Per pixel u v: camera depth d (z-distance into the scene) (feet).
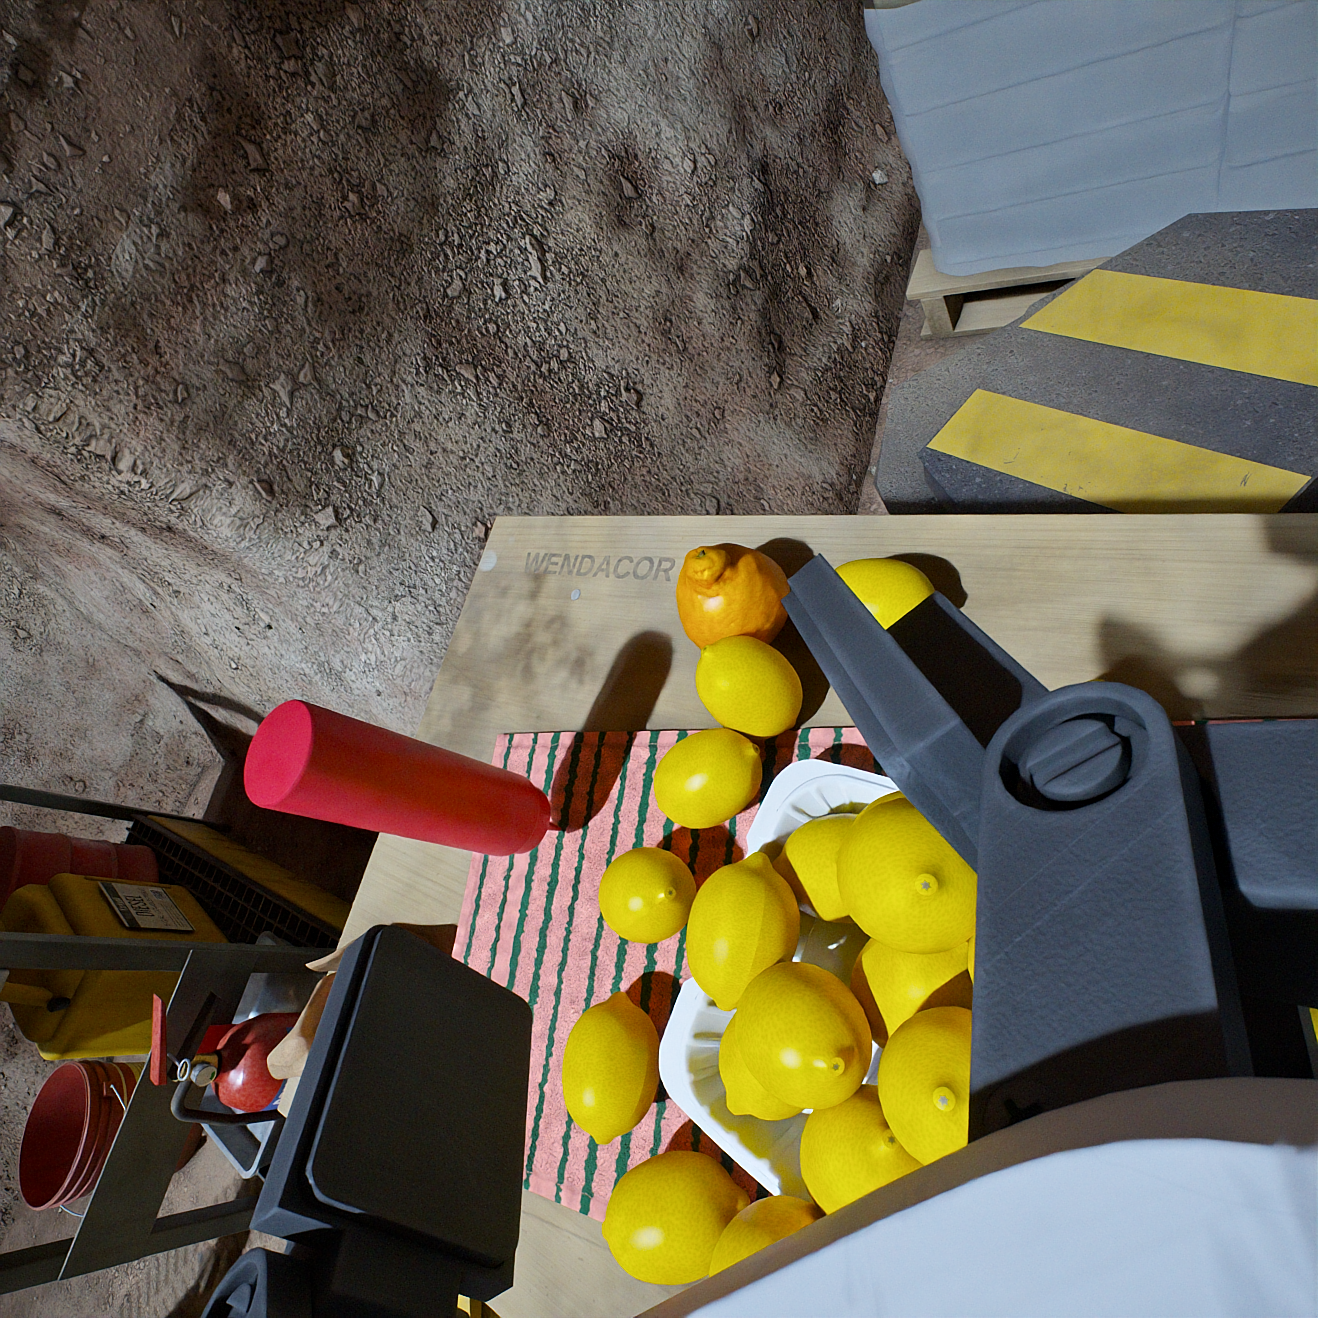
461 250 3.670
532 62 3.833
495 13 3.701
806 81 4.741
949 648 0.236
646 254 4.124
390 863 1.961
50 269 2.575
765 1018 0.948
